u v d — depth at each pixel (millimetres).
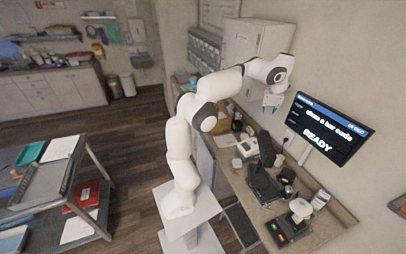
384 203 733
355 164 810
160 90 4175
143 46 3623
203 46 1907
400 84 610
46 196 969
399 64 601
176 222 899
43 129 2904
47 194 1037
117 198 1926
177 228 876
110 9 3064
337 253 1011
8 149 1341
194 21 2255
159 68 4042
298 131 1005
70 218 1559
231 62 1245
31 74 2762
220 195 1839
